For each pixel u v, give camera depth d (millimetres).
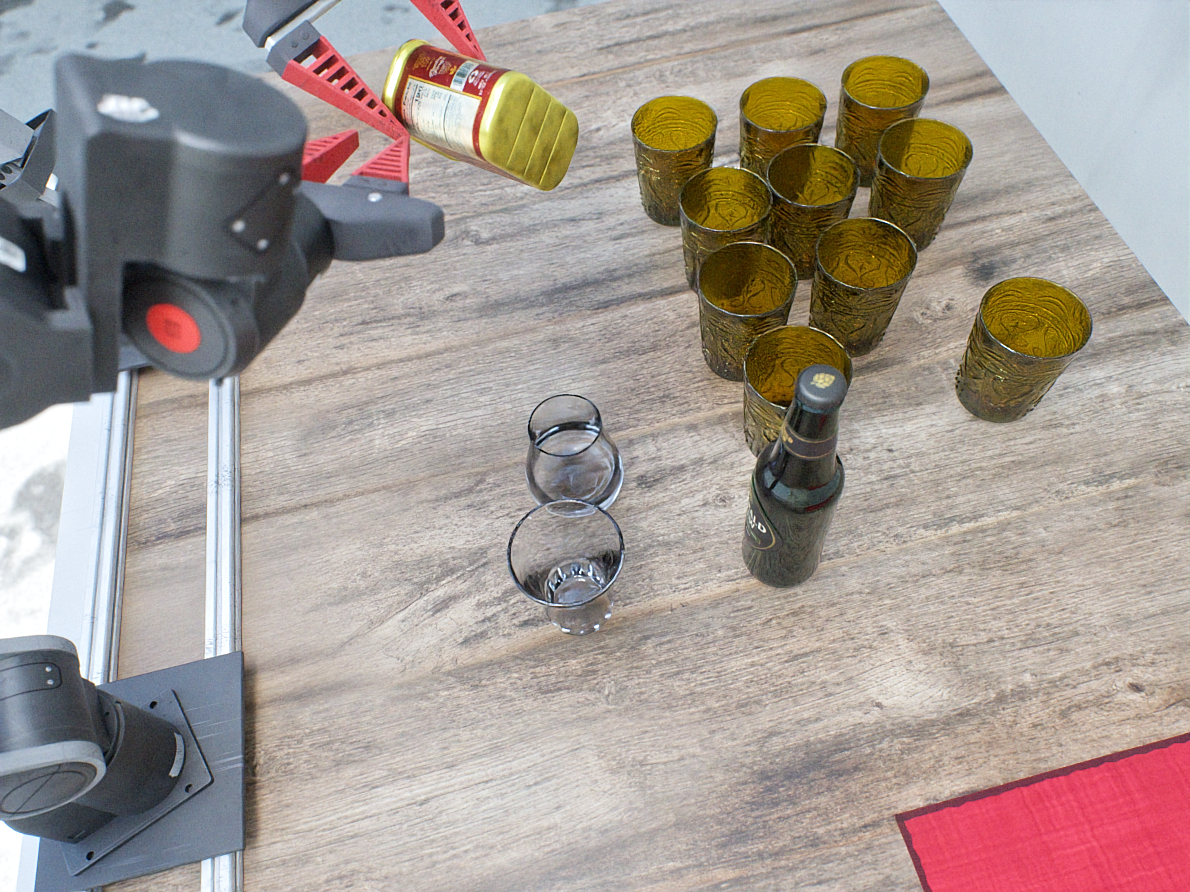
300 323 835
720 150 915
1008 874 545
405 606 673
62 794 485
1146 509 667
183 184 278
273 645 665
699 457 722
